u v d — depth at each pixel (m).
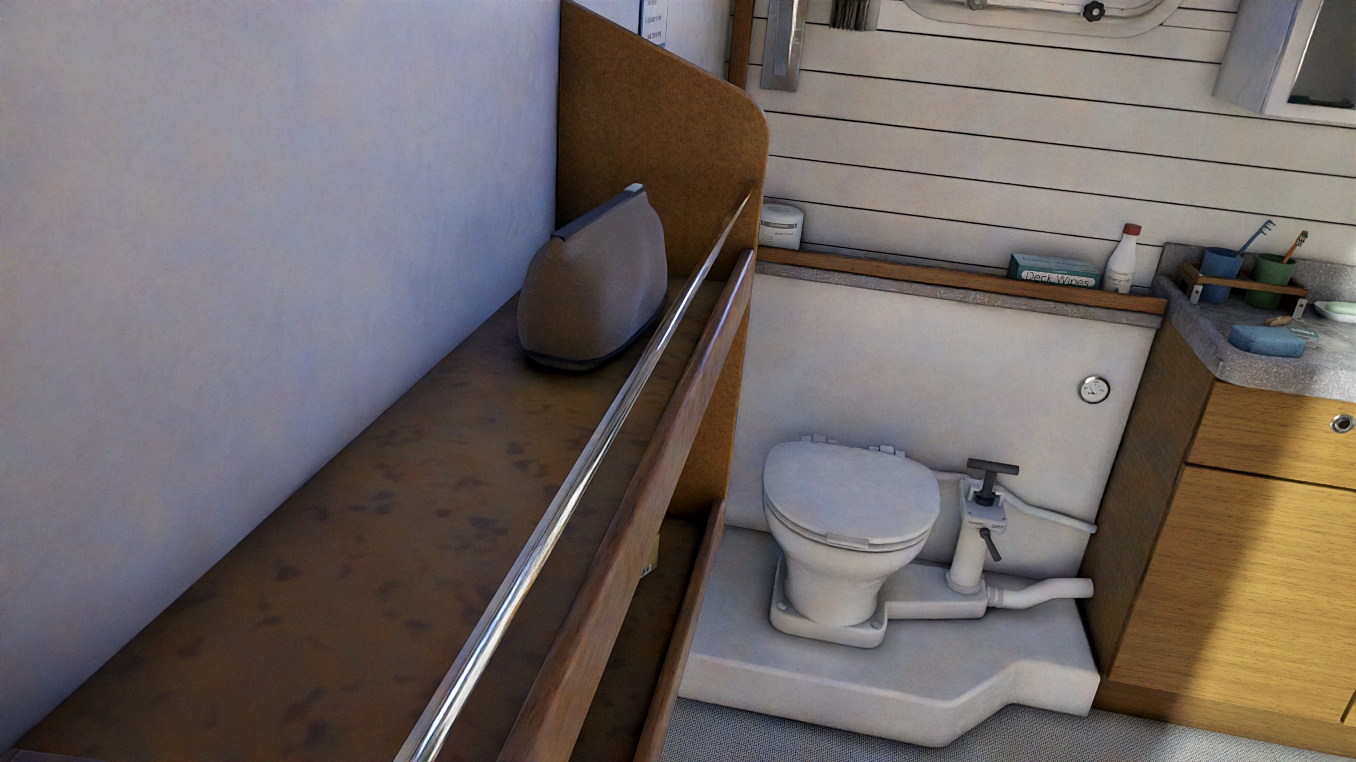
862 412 2.139
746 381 2.162
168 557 0.451
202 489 0.469
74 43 0.352
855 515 1.784
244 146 0.459
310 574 0.485
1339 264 1.923
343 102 0.542
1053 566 2.208
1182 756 1.924
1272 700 1.867
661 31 1.320
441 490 0.568
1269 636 1.810
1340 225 1.907
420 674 0.427
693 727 1.887
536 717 0.357
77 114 0.358
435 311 0.715
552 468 0.602
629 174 0.942
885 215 2.074
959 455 2.137
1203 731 1.995
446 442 0.621
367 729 0.396
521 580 0.321
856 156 2.033
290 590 0.473
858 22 1.807
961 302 1.990
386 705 0.408
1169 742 1.957
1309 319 1.865
